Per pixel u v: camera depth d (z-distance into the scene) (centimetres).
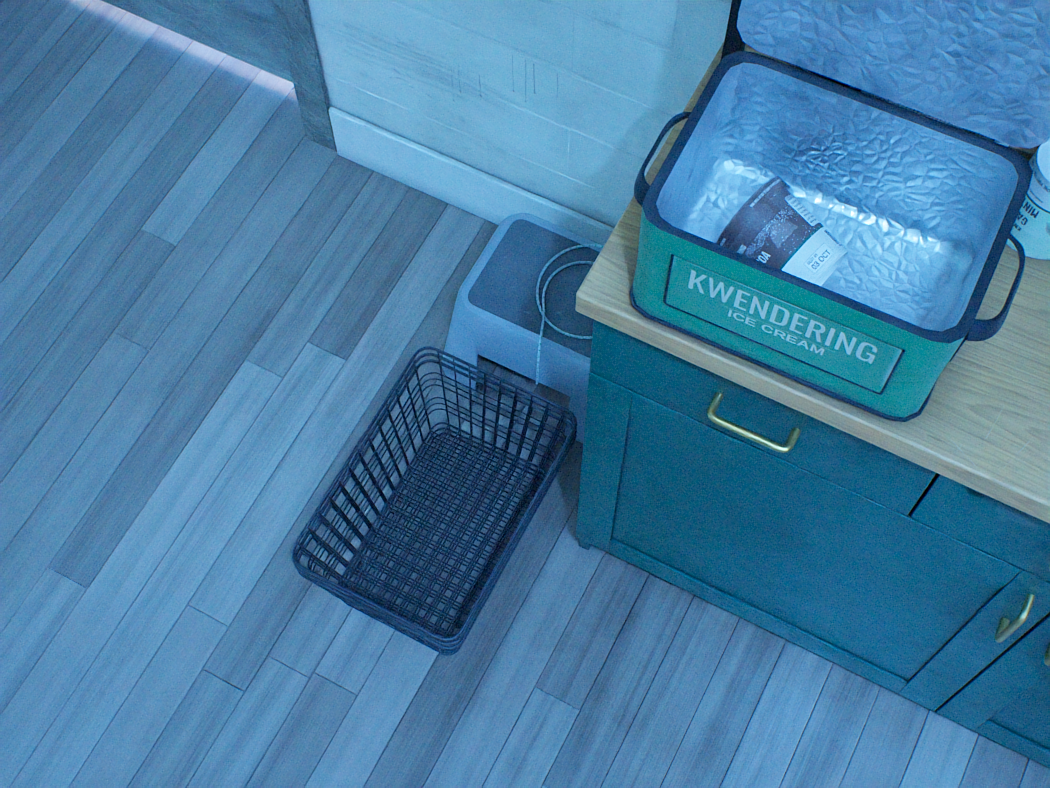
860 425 140.6
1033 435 139.0
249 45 263.8
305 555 210.6
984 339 130.5
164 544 231.0
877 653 200.0
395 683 220.1
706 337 142.6
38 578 228.7
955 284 145.3
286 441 239.0
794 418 151.4
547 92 216.9
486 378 218.9
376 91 241.5
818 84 136.6
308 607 225.9
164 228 258.5
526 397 217.3
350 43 232.7
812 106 139.5
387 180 262.5
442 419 240.4
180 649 223.1
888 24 129.5
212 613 225.6
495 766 214.2
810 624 203.4
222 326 249.1
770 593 200.8
